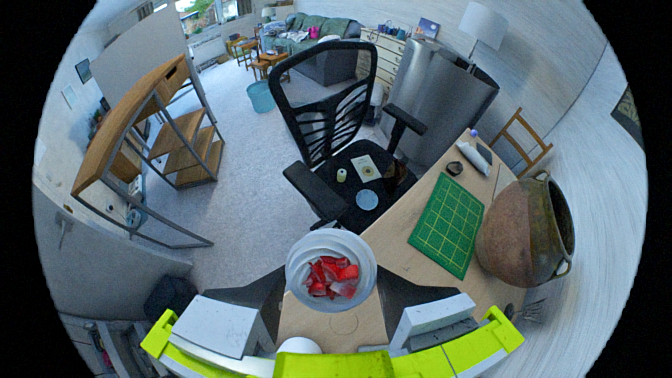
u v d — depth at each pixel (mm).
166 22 449
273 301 85
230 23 2195
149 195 1136
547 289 260
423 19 1167
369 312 348
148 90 425
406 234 447
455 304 63
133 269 442
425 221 465
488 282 380
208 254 1008
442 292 75
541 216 197
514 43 646
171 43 639
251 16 2360
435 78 801
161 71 505
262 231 1142
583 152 297
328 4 1788
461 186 537
